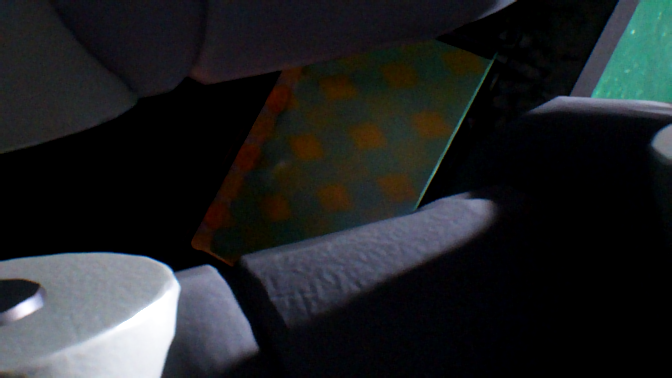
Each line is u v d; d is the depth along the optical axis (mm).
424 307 58
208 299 58
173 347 55
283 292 58
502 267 60
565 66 131
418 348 57
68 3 51
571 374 58
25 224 140
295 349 56
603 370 58
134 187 152
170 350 55
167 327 56
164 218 149
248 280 60
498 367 57
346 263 60
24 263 67
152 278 59
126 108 56
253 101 148
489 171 75
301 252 61
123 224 151
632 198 64
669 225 57
